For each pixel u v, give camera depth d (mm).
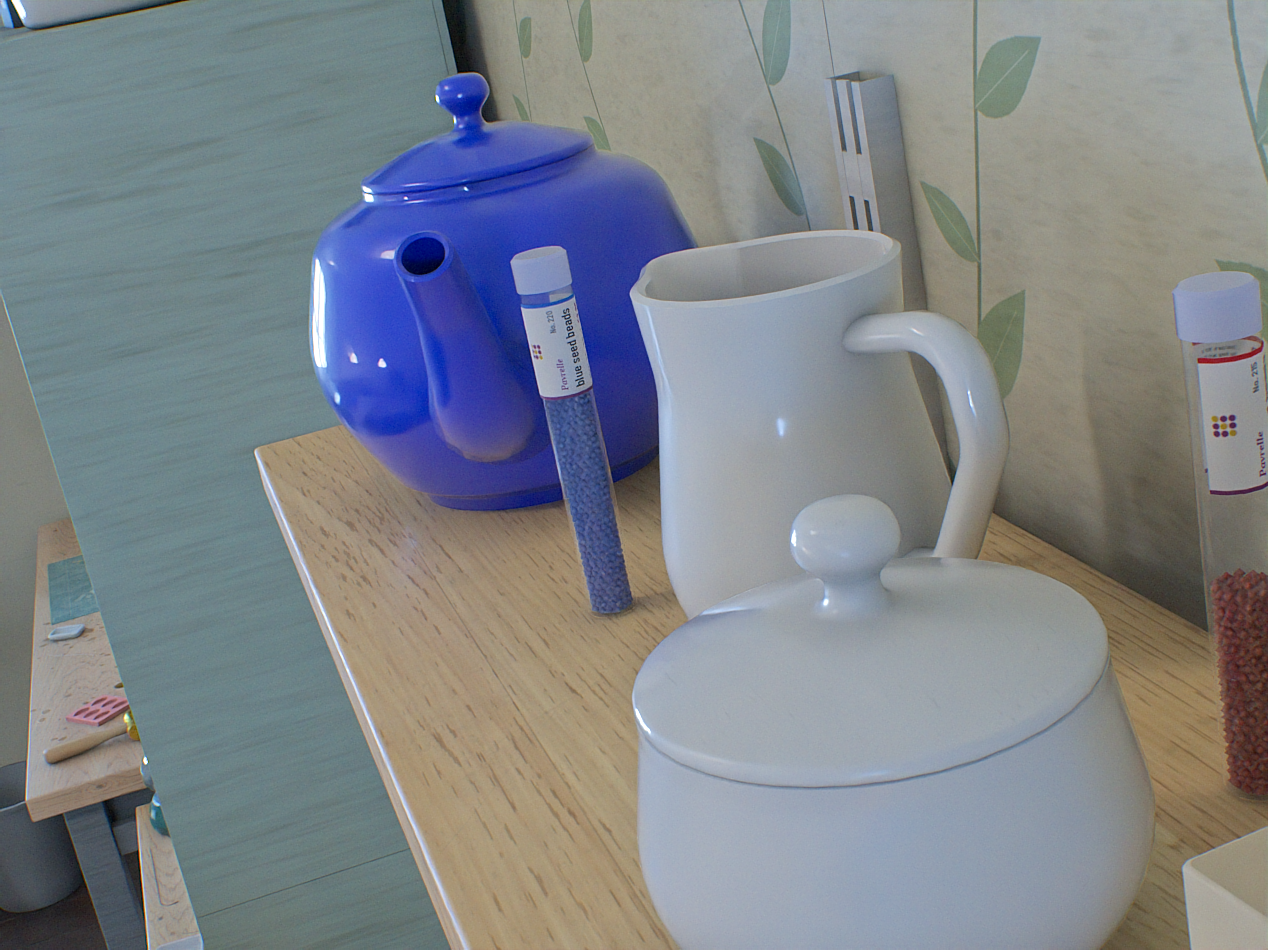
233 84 999
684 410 405
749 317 385
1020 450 512
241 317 1032
